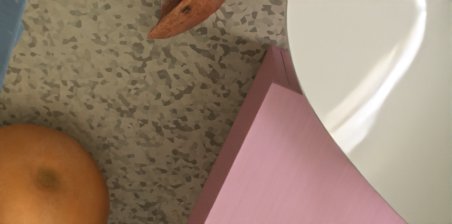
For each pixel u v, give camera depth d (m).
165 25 0.308
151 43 0.356
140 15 0.348
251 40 0.349
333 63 0.278
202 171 0.395
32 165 0.351
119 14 0.349
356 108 0.293
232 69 0.359
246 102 0.348
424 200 0.301
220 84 0.364
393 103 0.300
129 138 0.388
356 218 0.316
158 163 0.395
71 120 0.386
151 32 0.312
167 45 0.355
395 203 0.299
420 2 0.293
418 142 0.304
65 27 0.356
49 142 0.360
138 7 0.346
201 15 0.315
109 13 0.349
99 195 0.366
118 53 0.361
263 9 0.340
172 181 0.401
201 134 0.382
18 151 0.352
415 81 0.302
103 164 0.400
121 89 0.372
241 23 0.345
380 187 0.299
